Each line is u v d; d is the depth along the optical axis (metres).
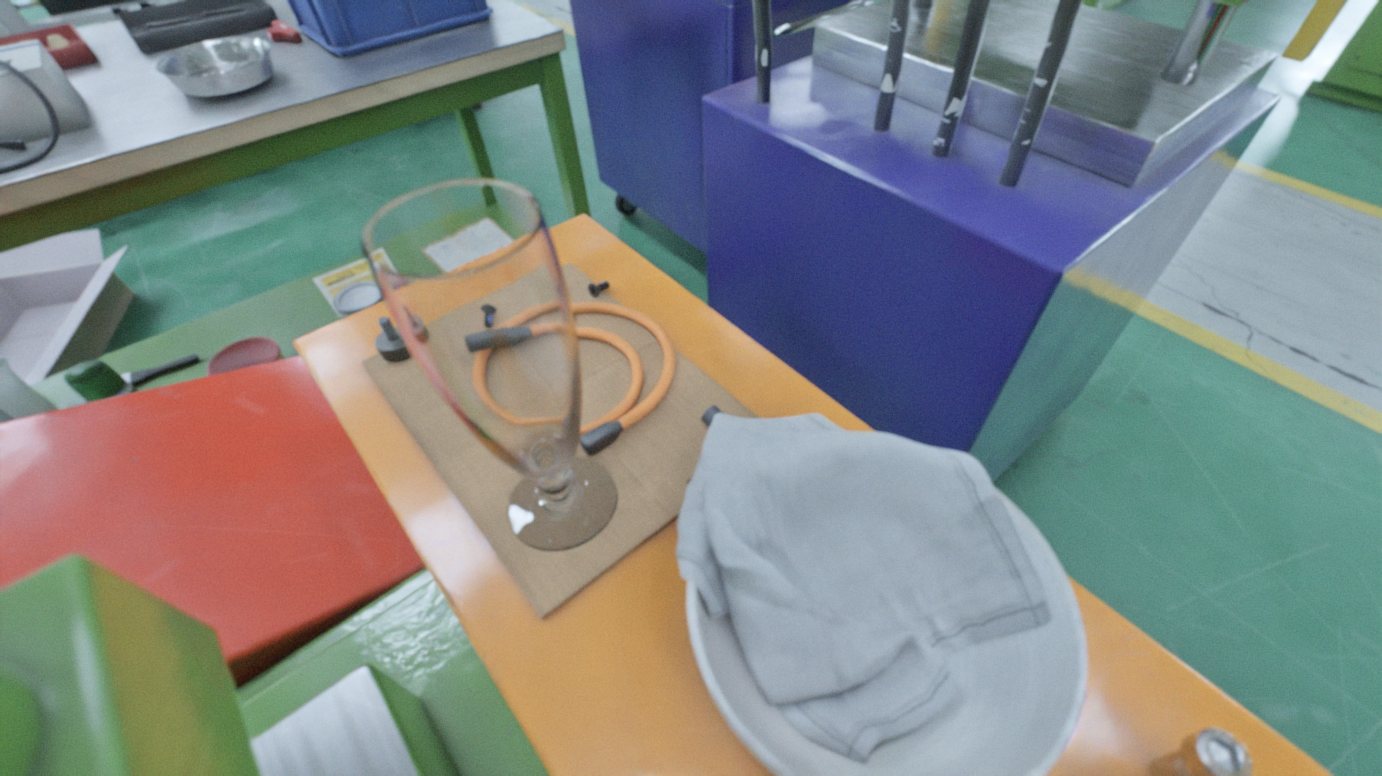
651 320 0.427
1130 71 0.833
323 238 2.075
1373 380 1.607
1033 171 0.775
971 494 0.267
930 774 0.232
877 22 0.968
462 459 0.358
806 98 0.923
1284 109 2.669
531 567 0.313
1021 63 0.854
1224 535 1.313
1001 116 0.821
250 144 0.889
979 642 0.269
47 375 1.532
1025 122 0.693
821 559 0.282
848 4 1.361
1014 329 0.720
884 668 0.271
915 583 0.282
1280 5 3.572
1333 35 3.249
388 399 0.390
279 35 1.035
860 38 0.924
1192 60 0.779
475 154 1.654
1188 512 1.351
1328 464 1.432
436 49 1.014
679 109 1.540
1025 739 0.220
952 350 0.810
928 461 0.273
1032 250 0.664
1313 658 1.143
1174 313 1.789
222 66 0.942
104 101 0.889
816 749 0.244
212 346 1.406
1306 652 1.151
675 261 1.974
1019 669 0.247
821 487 0.277
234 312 1.485
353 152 2.476
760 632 0.246
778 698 0.251
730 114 0.905
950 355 0.817
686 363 0.409
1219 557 1.279
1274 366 1.643
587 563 0.314
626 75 1.640
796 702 0.256
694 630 0.224
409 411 0.383
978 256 0.706
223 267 1.972
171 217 2.169
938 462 0.272
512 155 2.449
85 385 1.051
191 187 0.873
